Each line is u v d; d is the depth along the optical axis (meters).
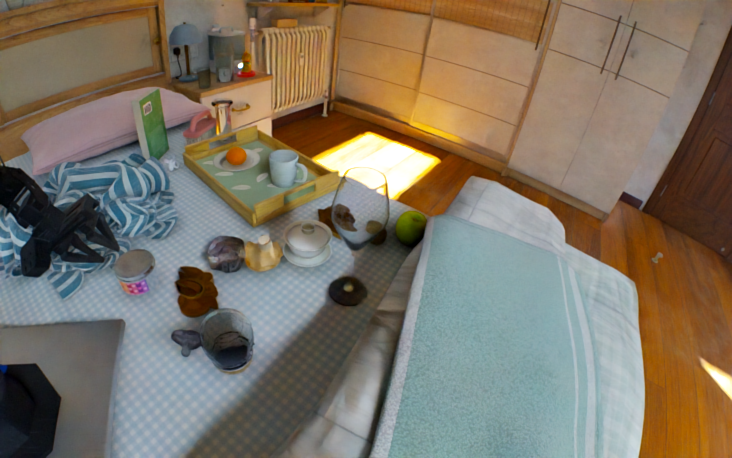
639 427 0.395
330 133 2.535
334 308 0.618
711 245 1.959
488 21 1.851
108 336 0.485
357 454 0.309
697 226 1.993
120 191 0.627
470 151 2.370
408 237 0.738
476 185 0.763
